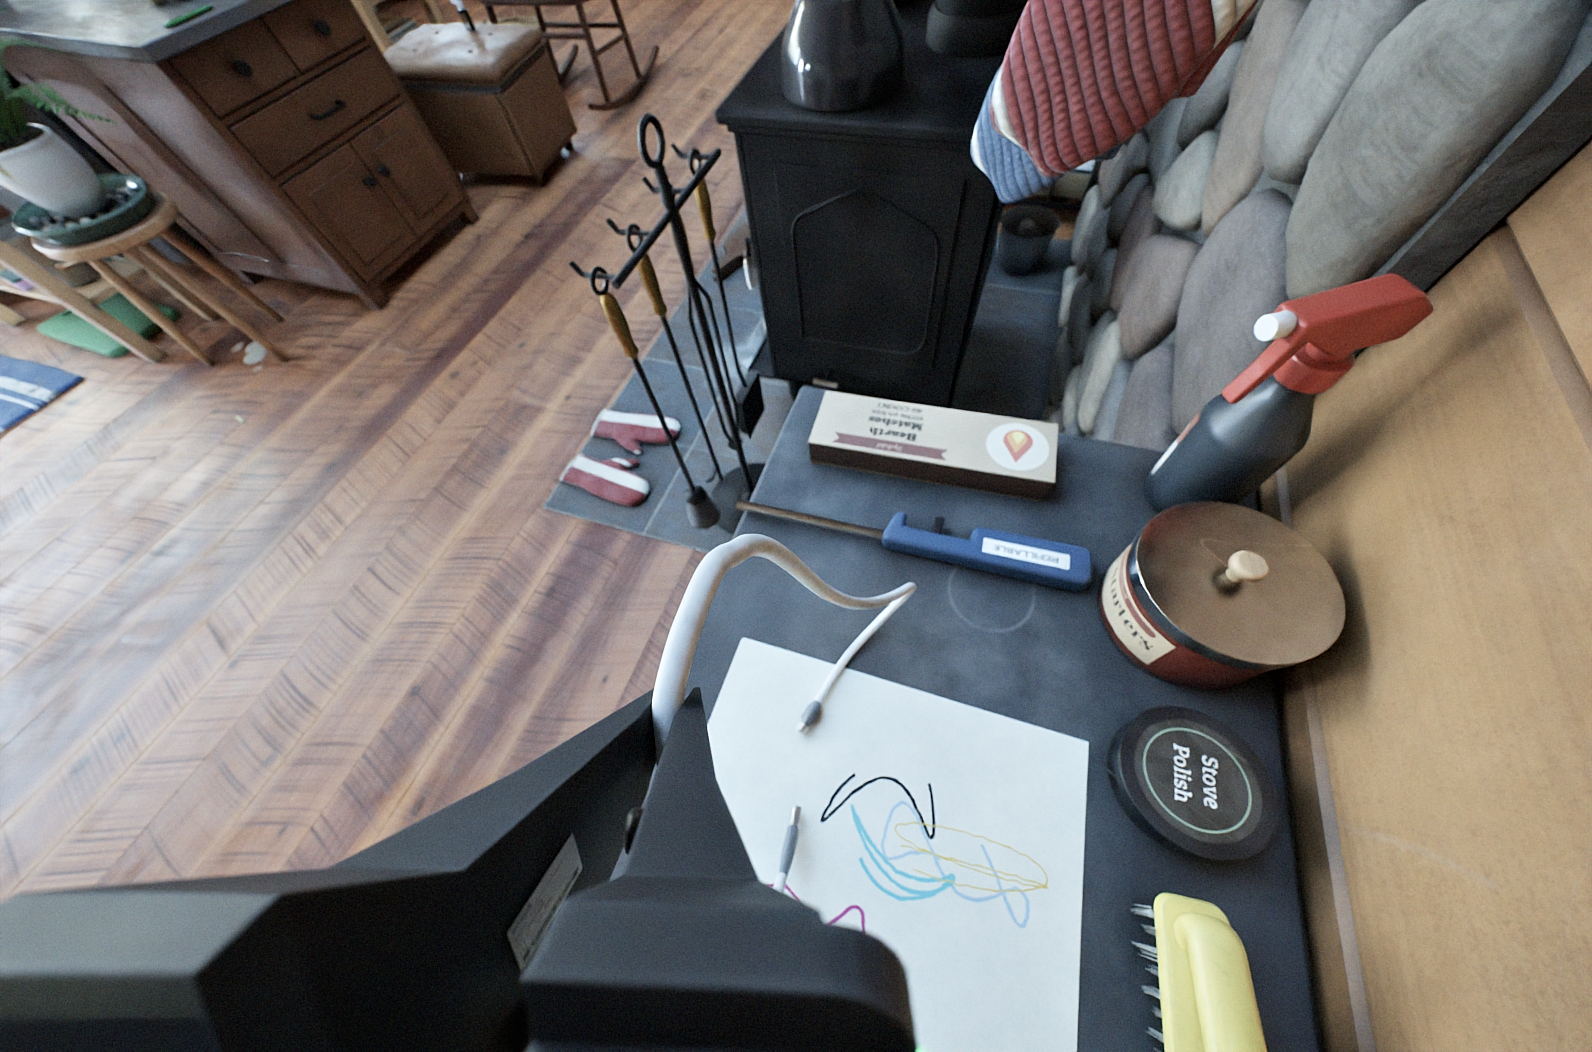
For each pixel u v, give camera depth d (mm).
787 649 447
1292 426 381
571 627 1252
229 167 1581
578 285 1945
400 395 1705
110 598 1381
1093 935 339
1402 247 364
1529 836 247
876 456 512
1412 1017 276
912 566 479
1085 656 428
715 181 2255
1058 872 356
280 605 1337
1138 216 995
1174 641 371
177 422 1702
